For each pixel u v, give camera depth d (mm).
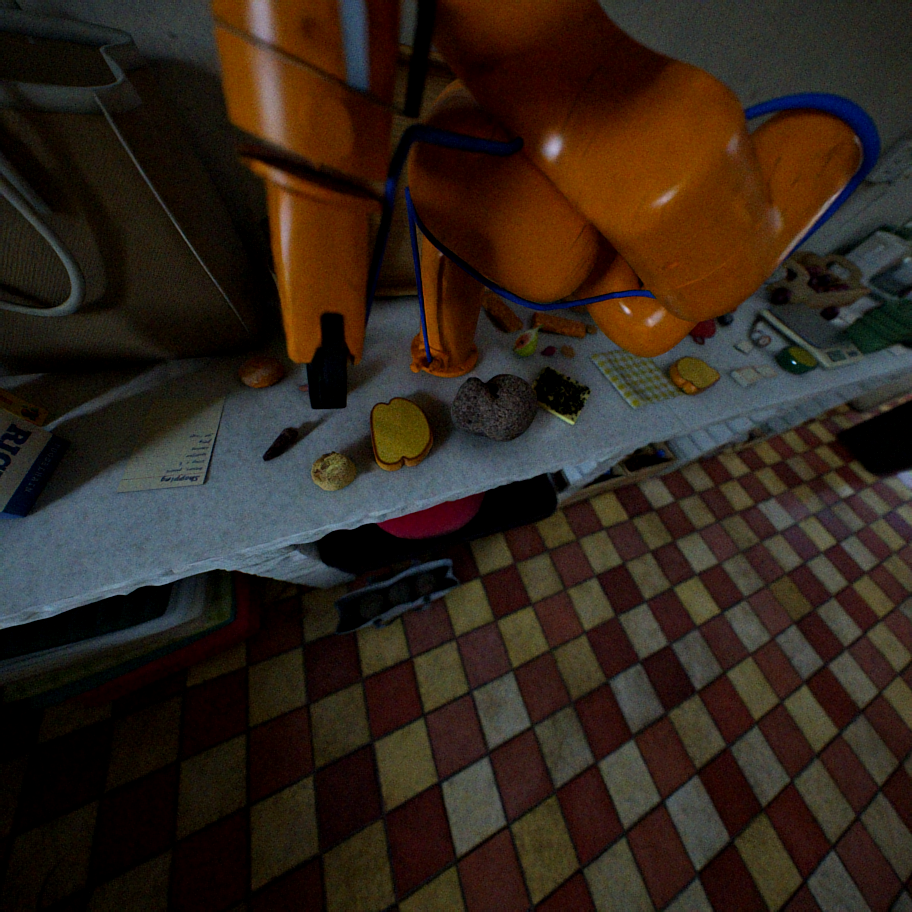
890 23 545
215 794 708
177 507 323
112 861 637
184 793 701
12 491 285
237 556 327
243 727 773
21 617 275
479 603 1020
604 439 483
